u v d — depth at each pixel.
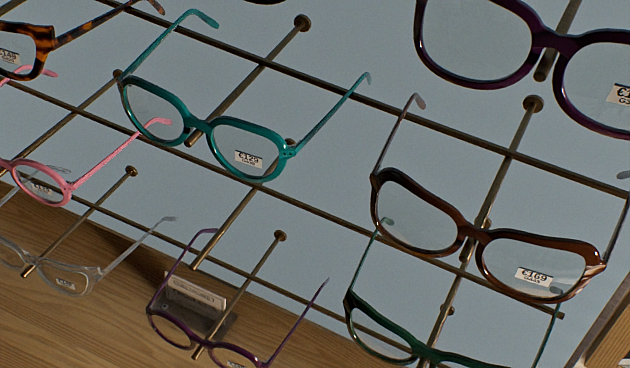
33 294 0.914
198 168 0.765
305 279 0.808
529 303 0.569
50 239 0.976
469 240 0.432
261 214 0.768
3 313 0.892
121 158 0.816
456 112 0.572
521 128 0.511
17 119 0.856
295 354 0.888
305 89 0.627
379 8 0.543
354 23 0.561
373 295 0.771
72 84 0.768
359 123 0.624
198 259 0.571
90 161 0.847
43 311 0.899
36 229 0.985
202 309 0.901
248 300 0.937
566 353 0.695
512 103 0.545
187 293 0.893
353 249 0.737
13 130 0.875
